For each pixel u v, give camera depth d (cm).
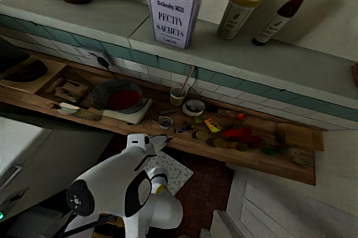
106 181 14.2
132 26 22.1
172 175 69.3
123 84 50.4
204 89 55.6
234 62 21.2
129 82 49.1
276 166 59.8
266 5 20.3
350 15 18.7
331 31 21.4
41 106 59.2
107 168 15.9
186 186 129.3
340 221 47.5
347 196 48.8
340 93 21.0
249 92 47.6
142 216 30.7
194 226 117.0
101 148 122.9
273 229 77.1
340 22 19.9
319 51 25.1
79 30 22.0
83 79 50.8
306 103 44.6
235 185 127.2
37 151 61.1
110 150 135.2
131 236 27.0
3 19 43.2
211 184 132.7
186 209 121.6
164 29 18.5
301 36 23.4
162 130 60.8
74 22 20.9
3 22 45.1
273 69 21.6
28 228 83.2
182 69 44.3
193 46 21.7
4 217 59.9
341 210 48.3
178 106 67.0
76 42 45.3
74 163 92.7
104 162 17.5
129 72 58.5
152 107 65.1
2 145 53.5
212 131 58.8
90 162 114.7
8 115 66.6
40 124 66.2
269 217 82.5
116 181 15.2
